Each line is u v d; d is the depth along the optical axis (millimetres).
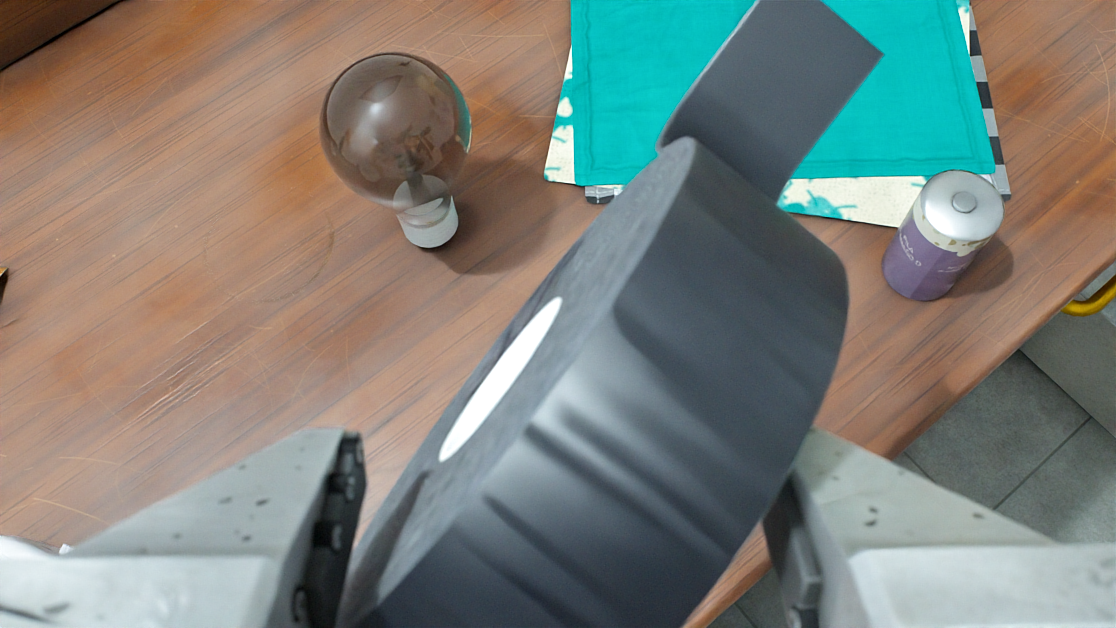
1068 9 475
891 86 455
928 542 91
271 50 483
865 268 419
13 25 470
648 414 90
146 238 440
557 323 114
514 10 488
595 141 448
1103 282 1080
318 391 405
